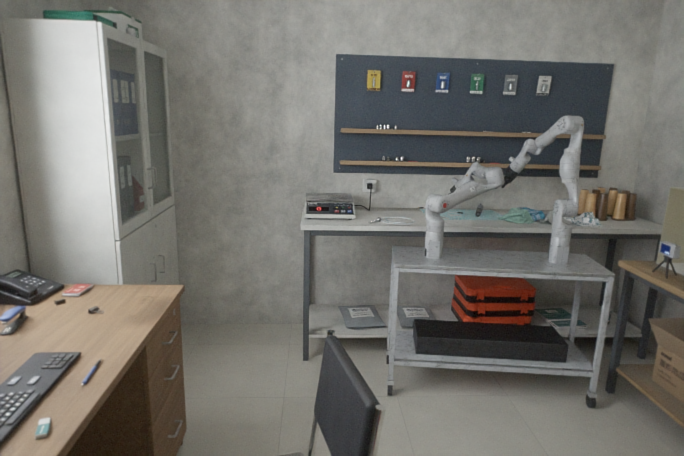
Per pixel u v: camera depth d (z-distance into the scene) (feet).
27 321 5.373
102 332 5.162
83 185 6.946
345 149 10.340
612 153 10.759
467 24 9.950
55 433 3.556
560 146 10.603
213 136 10.164
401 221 9.377
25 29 6.434
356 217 9.624
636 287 10.850
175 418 6.493
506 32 10.031
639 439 7.510
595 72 10.279
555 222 8.128
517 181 10.778
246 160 10.319
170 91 9.907
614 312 11.088
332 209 9.446
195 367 9.241
